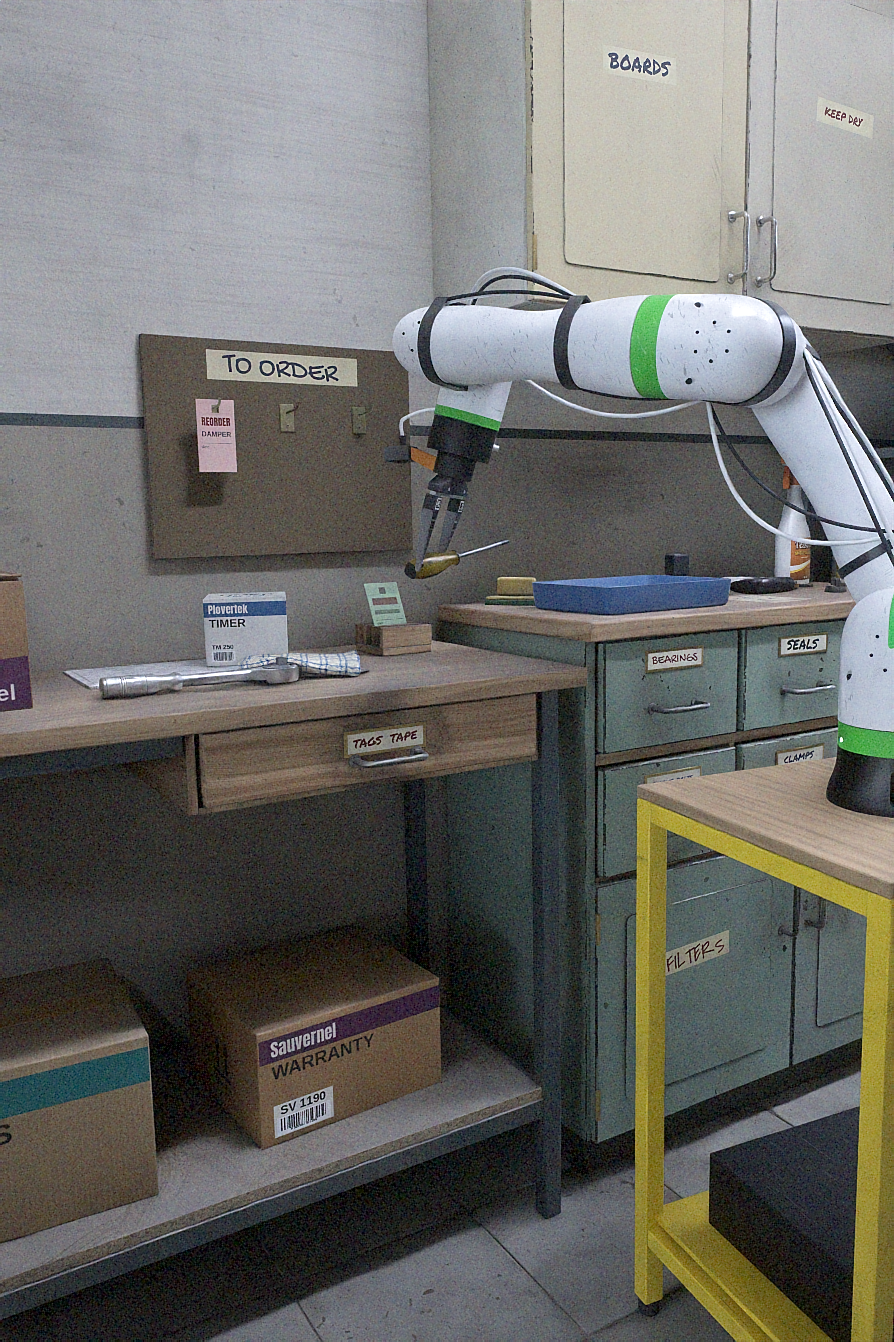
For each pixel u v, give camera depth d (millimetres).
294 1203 1404
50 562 1586
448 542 1721
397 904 1969
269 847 1823
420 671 1502
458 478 1623
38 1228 1299
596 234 1658
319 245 1743
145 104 1580
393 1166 1479
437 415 1610
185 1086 1629
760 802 1251
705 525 2253
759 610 1715
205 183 1638
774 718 1780
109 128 1558
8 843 1602
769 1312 1237
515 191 1622
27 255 1522
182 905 1755
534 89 1573
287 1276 1525
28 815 1613
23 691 1252
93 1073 1307
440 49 1765
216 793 1269
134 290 1602
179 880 1747
